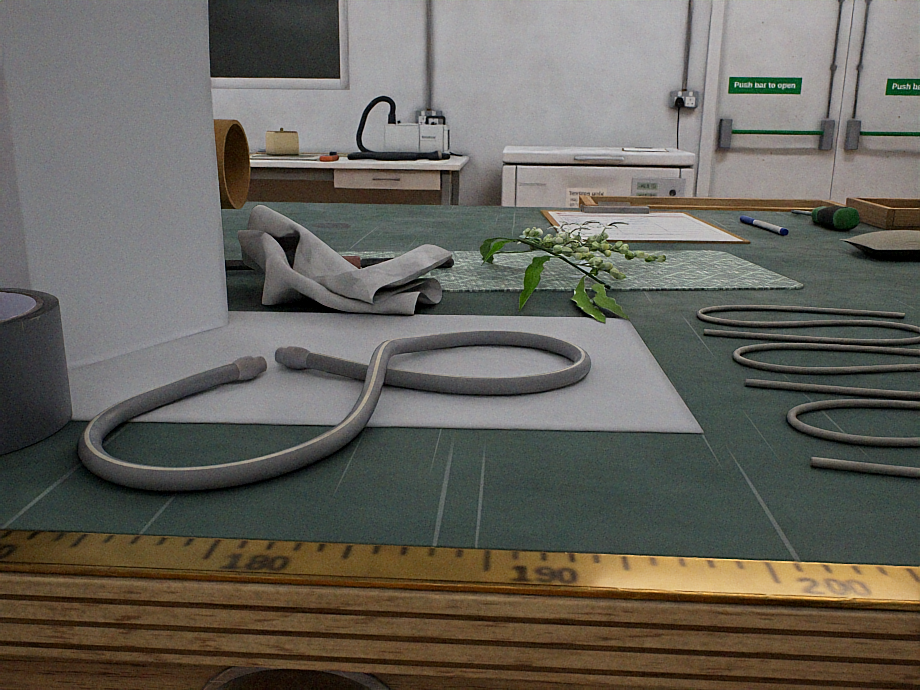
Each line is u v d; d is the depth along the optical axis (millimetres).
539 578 299
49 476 376
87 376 512
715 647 293
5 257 497
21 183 480
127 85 533
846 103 4844
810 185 4973
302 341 595
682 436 432
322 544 320
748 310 708
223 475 361
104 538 323
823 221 1225
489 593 295
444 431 434
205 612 302
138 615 304
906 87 4802
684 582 297
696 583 297
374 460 398
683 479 381
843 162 4929
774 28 4764
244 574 300
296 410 459
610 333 626
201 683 393
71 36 494
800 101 4856
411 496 361
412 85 4869
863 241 980
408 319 661
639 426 442
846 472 391
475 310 696
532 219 1277
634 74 4781
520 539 326
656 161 4235
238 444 414
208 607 301
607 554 316
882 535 333
